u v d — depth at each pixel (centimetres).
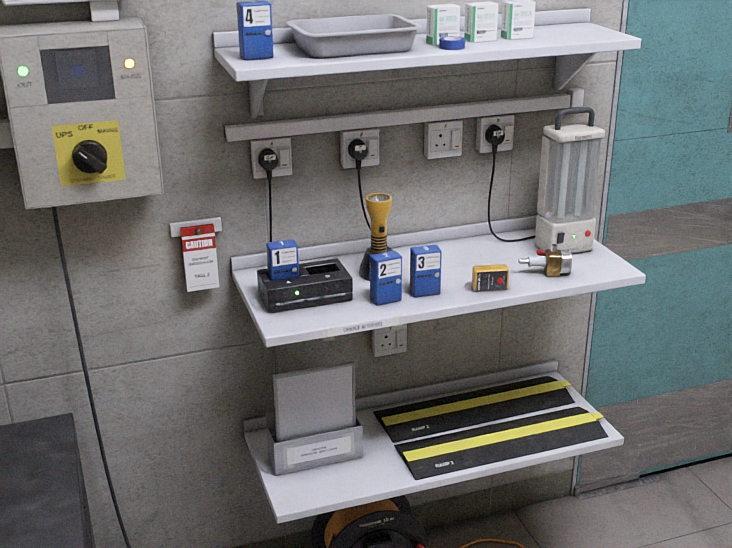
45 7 173.5
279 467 209.4
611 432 225.3
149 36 181.8
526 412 232.8
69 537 164.8
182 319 209.1
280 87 194.8
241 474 231.8
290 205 206.6
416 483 207.6
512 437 220.7
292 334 180.7
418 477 209.0
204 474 228.1
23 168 172.4
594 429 224.7
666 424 275.9
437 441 219.8
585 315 248.3
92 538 204.9
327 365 205.3
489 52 183.4
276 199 204.8
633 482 279.8
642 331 257.5
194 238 198.3
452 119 210.4
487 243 220.8
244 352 217.9
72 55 170.5
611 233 239.8
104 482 219.6
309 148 202.6
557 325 246.4
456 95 209.2
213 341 214.0
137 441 218.0
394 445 220.4
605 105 223.5
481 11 188.3
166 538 232.1
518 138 219.1
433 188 216.9
